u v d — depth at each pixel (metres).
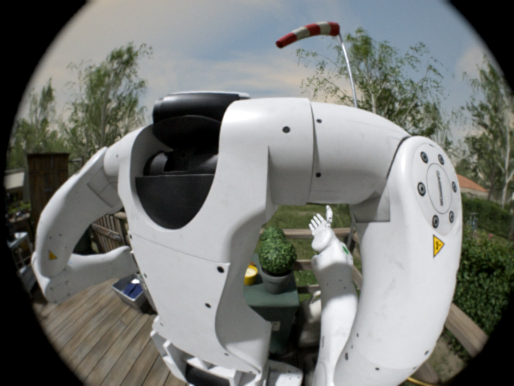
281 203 0.121
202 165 0.116
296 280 2.191
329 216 0.515
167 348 0.105
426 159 0.063
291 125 0.083
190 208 0.105
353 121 0.081
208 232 0.094
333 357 0.094
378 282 0.074
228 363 0.101
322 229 0.460
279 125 0.084
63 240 0.063
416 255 0.053
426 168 0.062
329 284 0.244
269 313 0.514
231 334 0.121
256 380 0.085
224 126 0.090
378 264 0.081
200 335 0.104
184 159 0.131
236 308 0.155
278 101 0.092
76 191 0.091
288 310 0.509
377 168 0.082
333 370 0.075
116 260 0.246
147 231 0.107
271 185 0.100
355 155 0.082
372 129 0.079
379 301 0.065
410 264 0.054
